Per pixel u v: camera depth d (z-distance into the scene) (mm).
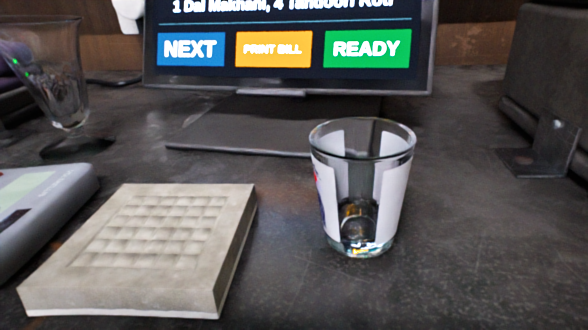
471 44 488
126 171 280
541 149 260
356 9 285
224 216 193
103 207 207
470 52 492
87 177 242
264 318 155
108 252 173
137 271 161
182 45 324
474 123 324
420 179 247
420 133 312
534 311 153
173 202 208
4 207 208
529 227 198
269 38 303
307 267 180
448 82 436
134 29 516
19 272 190
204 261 164
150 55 334
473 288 163
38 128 372
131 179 269
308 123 331
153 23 331
